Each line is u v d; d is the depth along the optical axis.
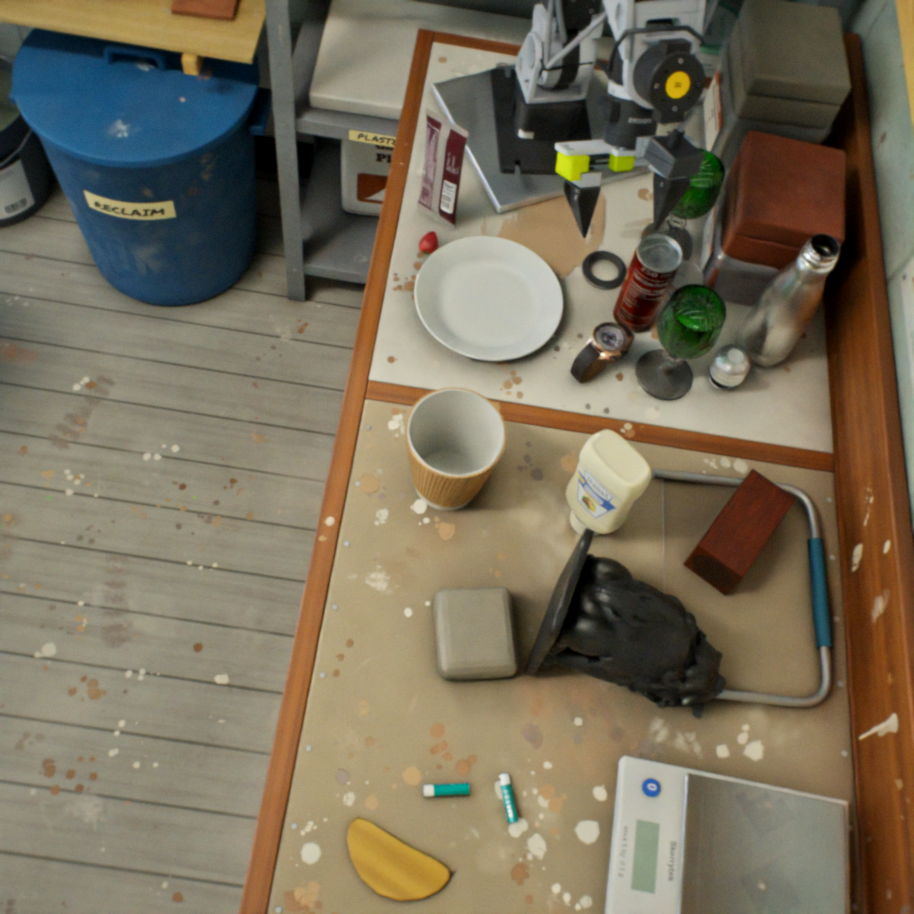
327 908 0.905
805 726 1.027
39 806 1.603
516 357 1.178
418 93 1.390
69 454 1.890
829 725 1.030
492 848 0.943
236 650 1.750
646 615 0.917
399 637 1.028
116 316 2.041
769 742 1.016
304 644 1.016
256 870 0.915
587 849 0.951
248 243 2.058
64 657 1.715
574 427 1.166
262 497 1.887
